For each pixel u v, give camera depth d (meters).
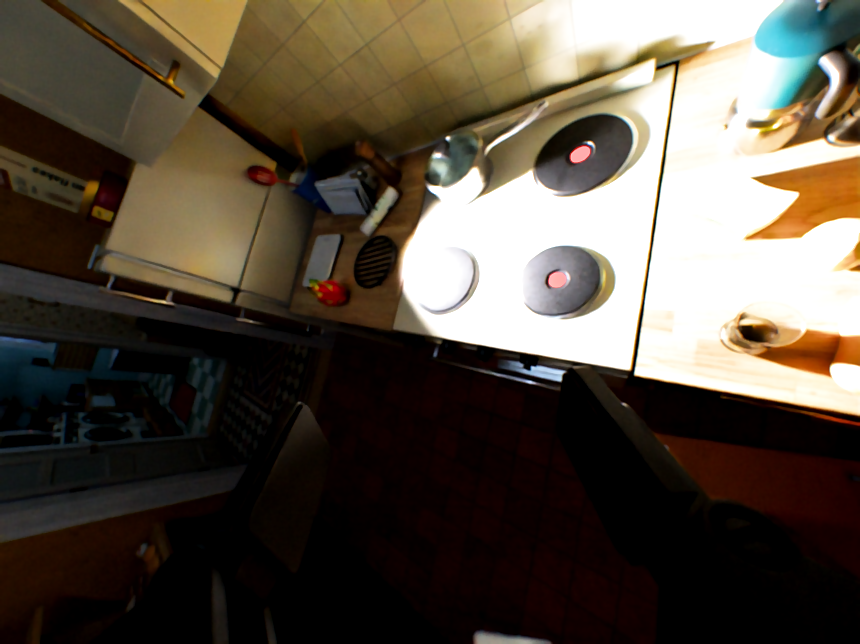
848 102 0.378
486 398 1.505
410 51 0.609
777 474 0.883
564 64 0.566
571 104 0.603
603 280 0.499
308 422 0.092
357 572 1.652
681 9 0.449
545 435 1.303
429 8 0.525
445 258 0.717
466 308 0.657
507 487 1.348
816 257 0.331
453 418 1.593
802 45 0.298
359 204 0.932
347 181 0.905
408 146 0.895
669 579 0.054
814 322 0.354
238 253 1.019
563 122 0.617
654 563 0.057
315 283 0.834
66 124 0.647
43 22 0.396
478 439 1.485
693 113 0.480
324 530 1.939
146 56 0.417
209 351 3.317
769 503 0.880
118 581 1.471
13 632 1.205
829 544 0.800
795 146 0.399
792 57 0.304
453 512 1.473
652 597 0.990
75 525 1.305
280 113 0.878
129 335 2.784
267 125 0.947
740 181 0.405
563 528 1.185
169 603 0.051
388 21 0.561
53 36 0.417
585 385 0.076
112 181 0.800
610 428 0.065
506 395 1.447
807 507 0.837
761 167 0.415
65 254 1.207
